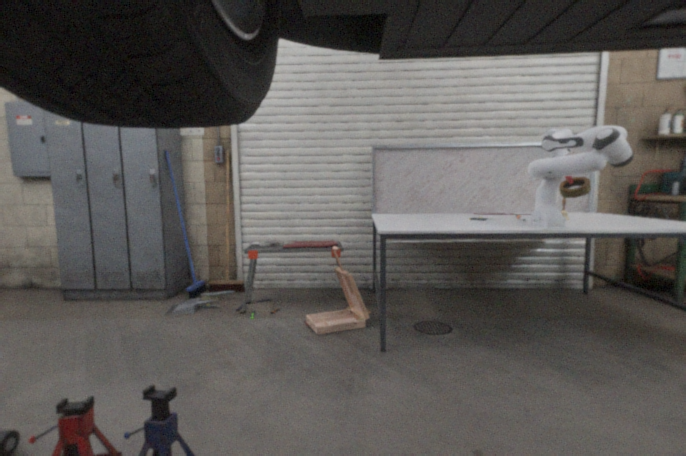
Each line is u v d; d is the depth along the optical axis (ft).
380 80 11.416
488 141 11.468
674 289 10.141
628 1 2.491
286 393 5.943
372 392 5.942
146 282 10.909
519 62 11.226
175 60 1.017
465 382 6.229
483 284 11.824
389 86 11.417
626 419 5.292
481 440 4.837
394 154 11.080
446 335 8.162
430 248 11.802
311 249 9.643
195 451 4.696
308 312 9.729
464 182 11.073
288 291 11.710
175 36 0.977
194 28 1.015
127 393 6.044
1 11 0.866
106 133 10.479
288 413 5.425
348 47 3.613
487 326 8.670
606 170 11.612
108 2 0.844
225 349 7.581
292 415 5.377
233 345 7.765
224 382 6.308
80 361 7.199
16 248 12.455
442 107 11.400
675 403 5.689
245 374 6.561
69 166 10.610
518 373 6.524
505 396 5.823
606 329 8.493
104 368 6.896
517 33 2.972
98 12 0.862
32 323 9.294
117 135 10.475
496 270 11.803
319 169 11.691
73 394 6.063
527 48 3.301
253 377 6.454
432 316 9.347
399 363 6.895
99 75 1.063
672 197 10.141
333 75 11.426
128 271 10.889
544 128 11.382
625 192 11.665
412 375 6.460
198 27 1.035
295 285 11.994
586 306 10.071
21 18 0.875
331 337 8.103
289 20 3.446
